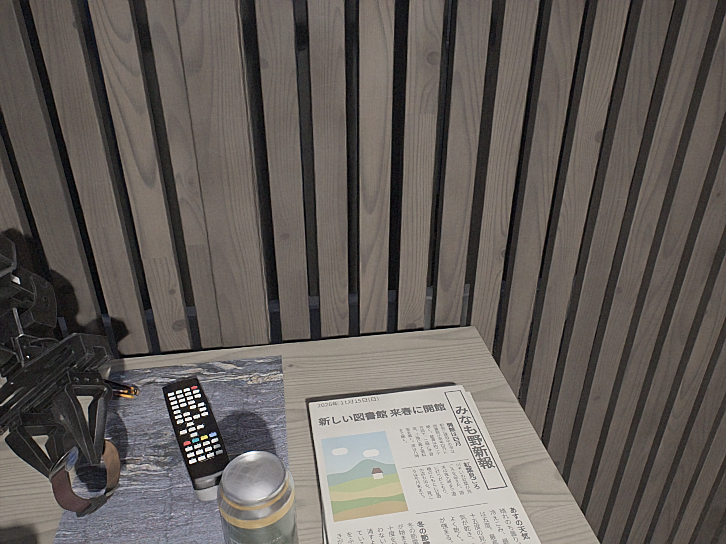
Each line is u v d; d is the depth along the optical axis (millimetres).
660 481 1259
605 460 1199
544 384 1067
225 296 848
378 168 815
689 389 1133
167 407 726
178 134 749
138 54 699
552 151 844
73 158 744
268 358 841
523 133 2734
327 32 719
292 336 929
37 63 2259
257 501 480
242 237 808
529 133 838
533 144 834
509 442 701
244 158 755
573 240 924
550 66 783
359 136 789
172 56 703
